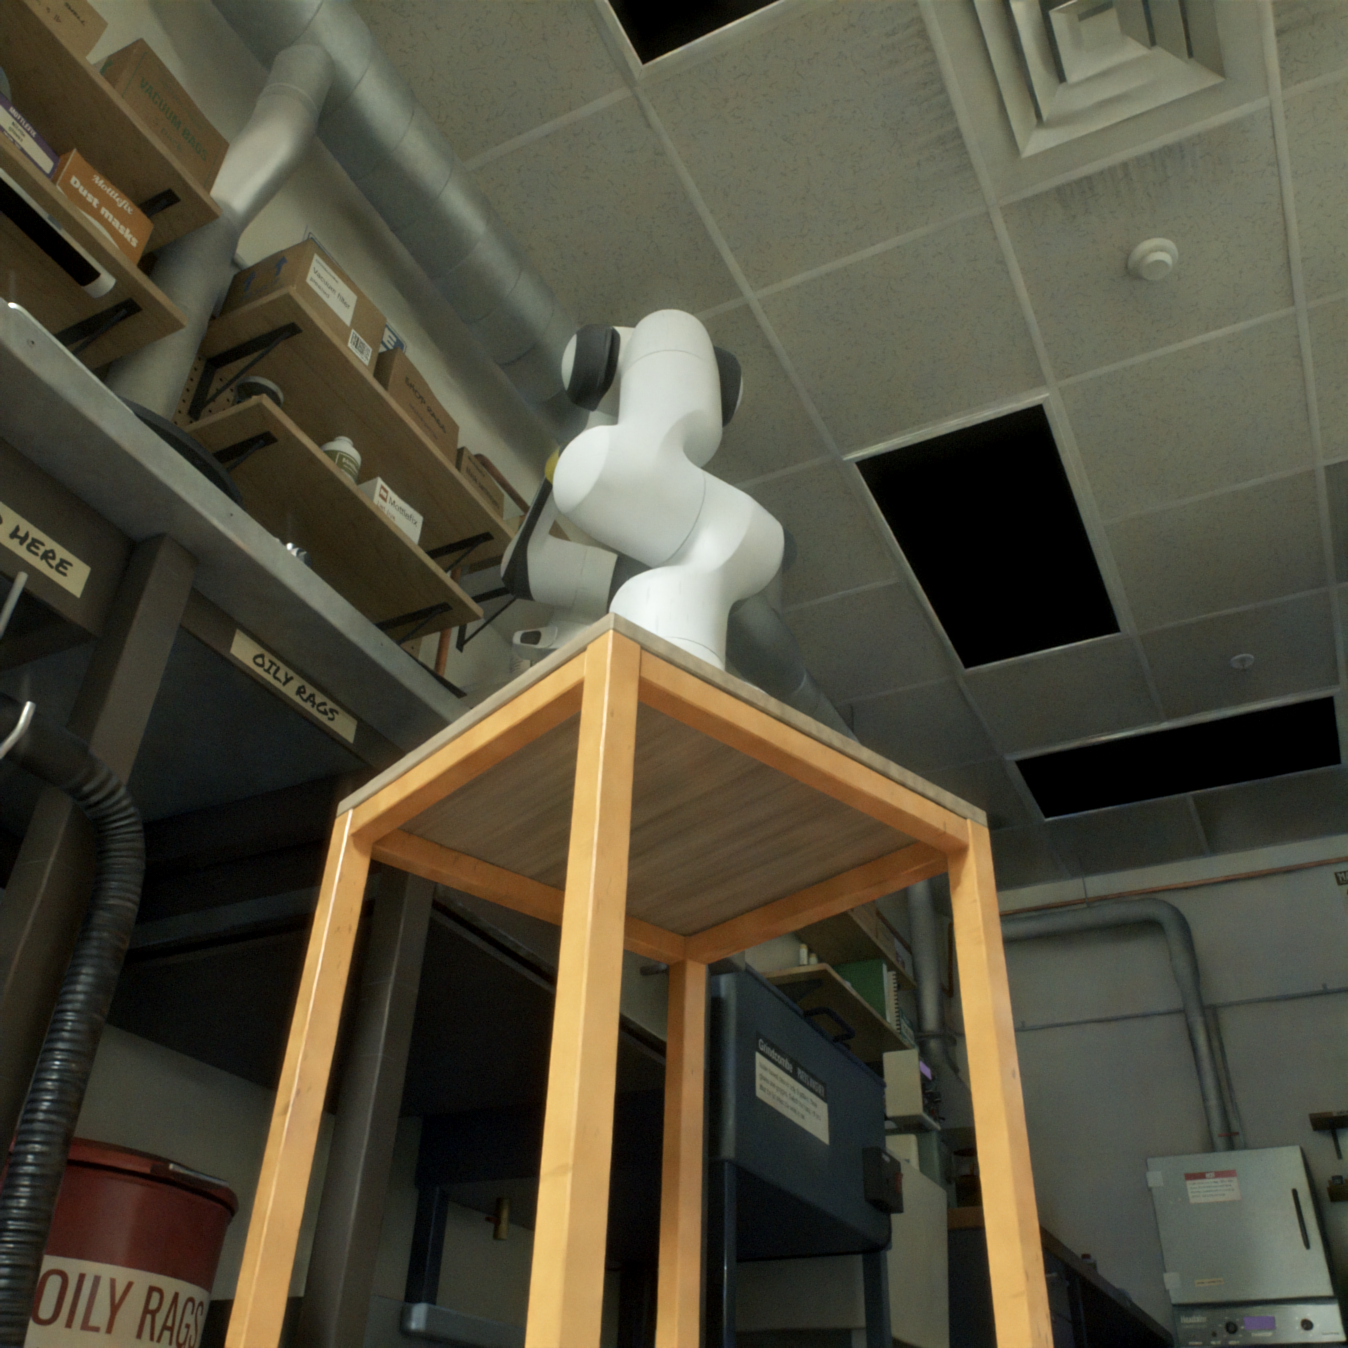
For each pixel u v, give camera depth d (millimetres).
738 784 991
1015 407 3361
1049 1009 5480
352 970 1354
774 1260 2399
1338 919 5137
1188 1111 5011
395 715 1243
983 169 2795
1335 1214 4597
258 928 1344
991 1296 2834
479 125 2749
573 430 2964
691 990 1216
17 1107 785
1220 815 5204
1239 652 4258
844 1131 2143
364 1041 1121
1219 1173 4286
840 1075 2191
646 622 1106
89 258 1607
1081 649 4277
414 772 977
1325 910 5178
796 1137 1944
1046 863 5623
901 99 2667
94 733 910
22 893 844
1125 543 3819
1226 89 2630
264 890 1372
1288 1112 4847
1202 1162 4328
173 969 1369
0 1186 845
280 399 1941
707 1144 1640
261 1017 1491
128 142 1763
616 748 779
